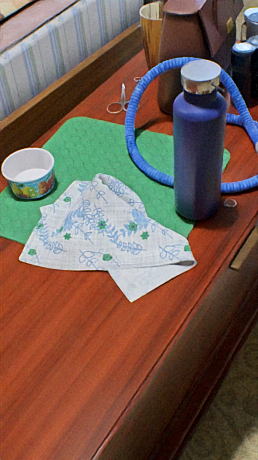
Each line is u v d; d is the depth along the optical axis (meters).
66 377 0.696
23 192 0.920
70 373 0.700
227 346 1.161
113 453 0.804
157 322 0.743
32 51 1.161
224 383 1.232
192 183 0.796
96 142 1.028
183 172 0.790
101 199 0.833
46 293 0.793
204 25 0.942
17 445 0.640
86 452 0.627
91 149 1.015
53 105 1.209
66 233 0.841
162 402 0.936
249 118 0.996
